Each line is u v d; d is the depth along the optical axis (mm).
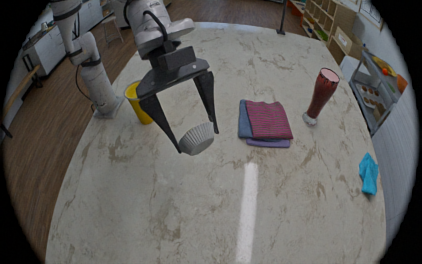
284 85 785
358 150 589
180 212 495
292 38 1084
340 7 1631
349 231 422
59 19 297
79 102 2051
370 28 1362
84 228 446
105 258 401
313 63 912
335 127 653
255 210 495
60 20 305
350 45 1585
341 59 2247
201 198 519
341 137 626
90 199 503
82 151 605
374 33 1308
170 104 721
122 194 520
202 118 679
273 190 526
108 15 4229
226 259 420
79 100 2074
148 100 293
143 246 435
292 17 3721
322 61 936
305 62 910
